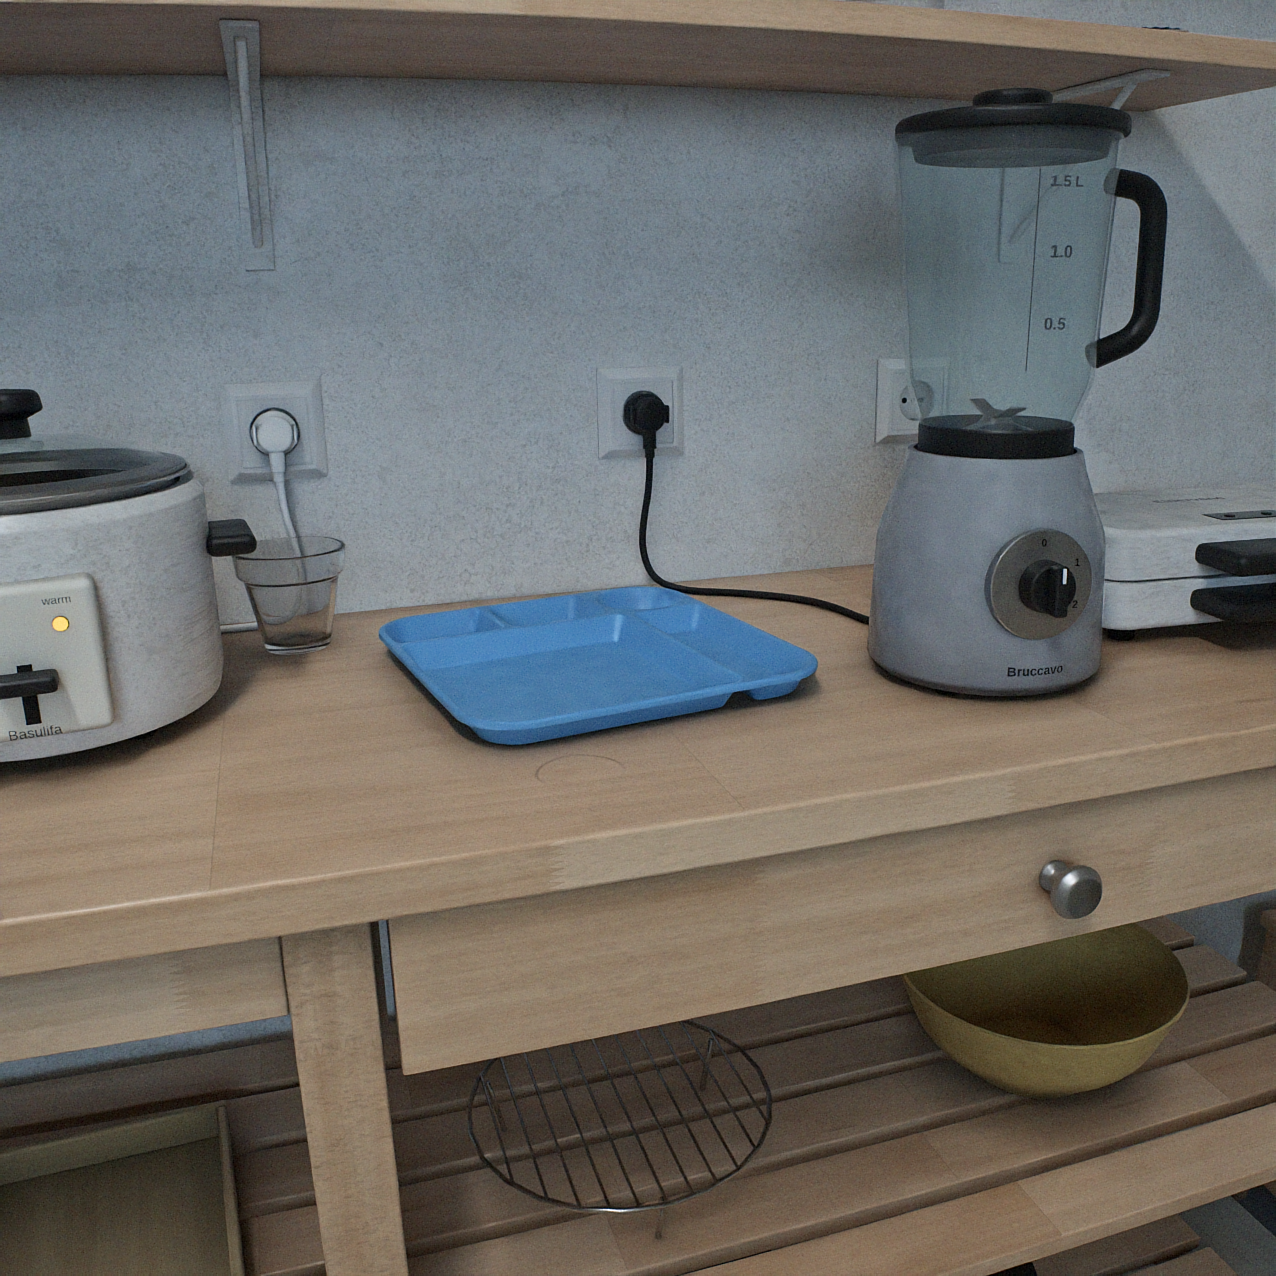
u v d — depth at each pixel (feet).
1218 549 2.795
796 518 3.724
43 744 2.169
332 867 1.842
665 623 3.046
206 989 1.892
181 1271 2.641
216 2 2.201
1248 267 4.009
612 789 2.121
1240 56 2.915
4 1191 2.879
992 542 2.428
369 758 2.279
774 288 3.503
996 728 2.379
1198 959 3.869
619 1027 2.106
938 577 2.489
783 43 2.686
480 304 3.253
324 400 3.193
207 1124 3.070
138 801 2.093
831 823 2.083
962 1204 2.842
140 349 3.016
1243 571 2.717
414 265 3.172
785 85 3.246
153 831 1.973
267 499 3.214
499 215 3.206
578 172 3.240
